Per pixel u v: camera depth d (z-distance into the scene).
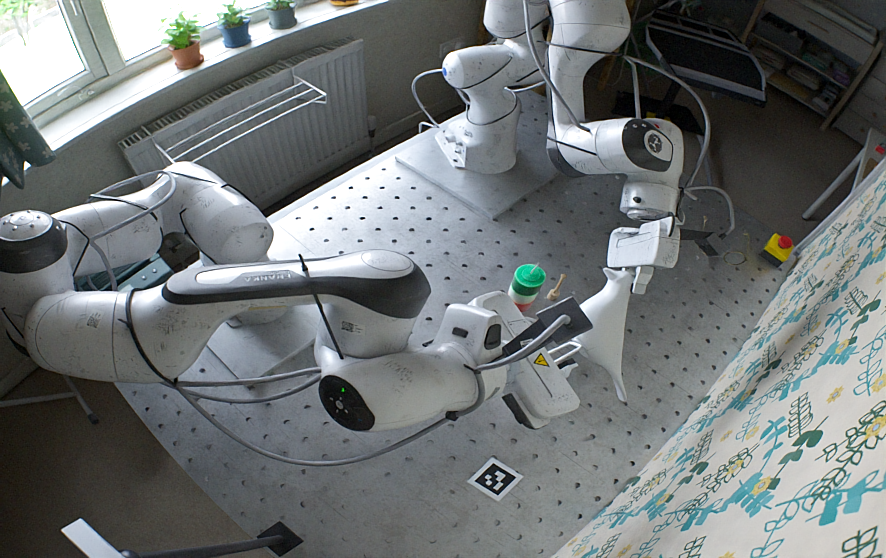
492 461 0.868
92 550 0.250
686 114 2.445
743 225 1.251
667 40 1.837
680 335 1.043
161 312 0.422
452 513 0.804
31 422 1.387
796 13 2.293
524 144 1.333
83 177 1.250
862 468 0.279
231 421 0.872
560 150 0.751
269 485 0.806
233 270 0.465
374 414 0.448
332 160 2.015
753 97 1.589
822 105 2.712
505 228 1.181
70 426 1.414
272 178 1.827
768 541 0.306
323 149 1.926
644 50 2.676
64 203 1.249
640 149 0.663
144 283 1.254
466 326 0.546
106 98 1.187
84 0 0.912
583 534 0.755
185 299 0.425
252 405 0.896
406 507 0.806
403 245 1.135
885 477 0.240
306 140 1.816
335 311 0.503
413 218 1.181
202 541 1.254
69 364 0.386
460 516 0.801
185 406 0.877
